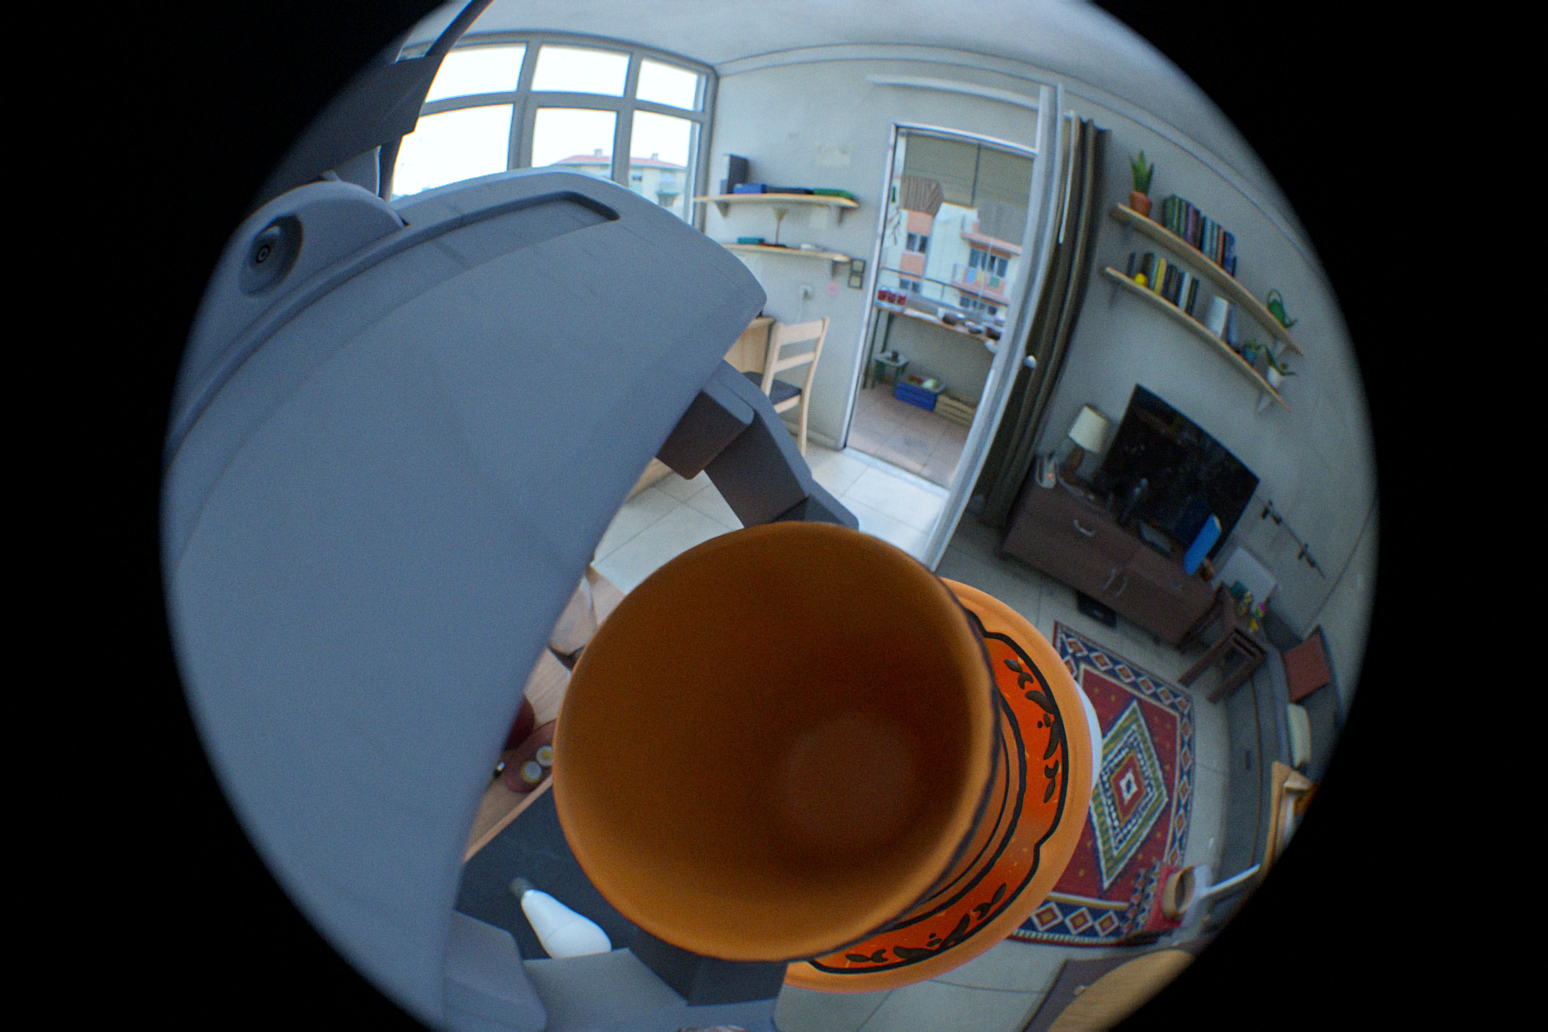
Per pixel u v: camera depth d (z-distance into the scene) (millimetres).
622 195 69
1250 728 605
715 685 90
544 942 134
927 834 56
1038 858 54
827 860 75
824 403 2388
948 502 1395
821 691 107
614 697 67
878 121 1210
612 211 64
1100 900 494
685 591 74
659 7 490
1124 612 1429
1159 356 1075
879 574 60
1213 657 975
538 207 52
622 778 61
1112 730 1057
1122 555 1342
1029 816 68
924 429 2936
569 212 58
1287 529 647
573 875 222
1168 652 1336
